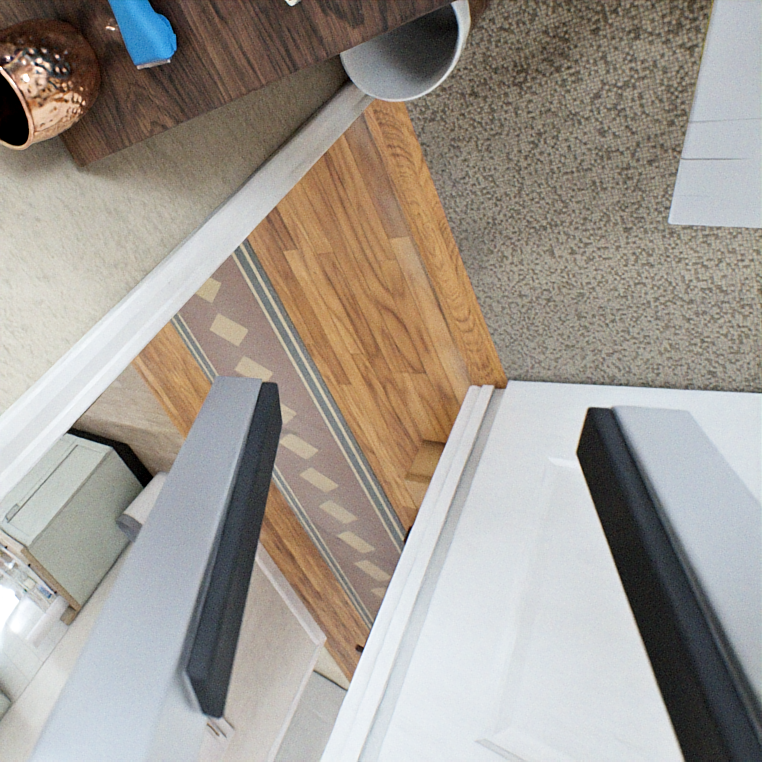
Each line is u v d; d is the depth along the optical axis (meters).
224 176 0.773
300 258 1.620
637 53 0.887
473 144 1.121
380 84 0.913
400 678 1.049
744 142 0.298
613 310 1.168
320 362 1.879
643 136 0.950
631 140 0.963
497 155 1.107
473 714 0.915
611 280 1.131
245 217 0.783
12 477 0.537
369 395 1.833
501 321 1.346
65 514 3.401
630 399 1.217
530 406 1.332
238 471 0.055
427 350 1.550
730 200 0.317
